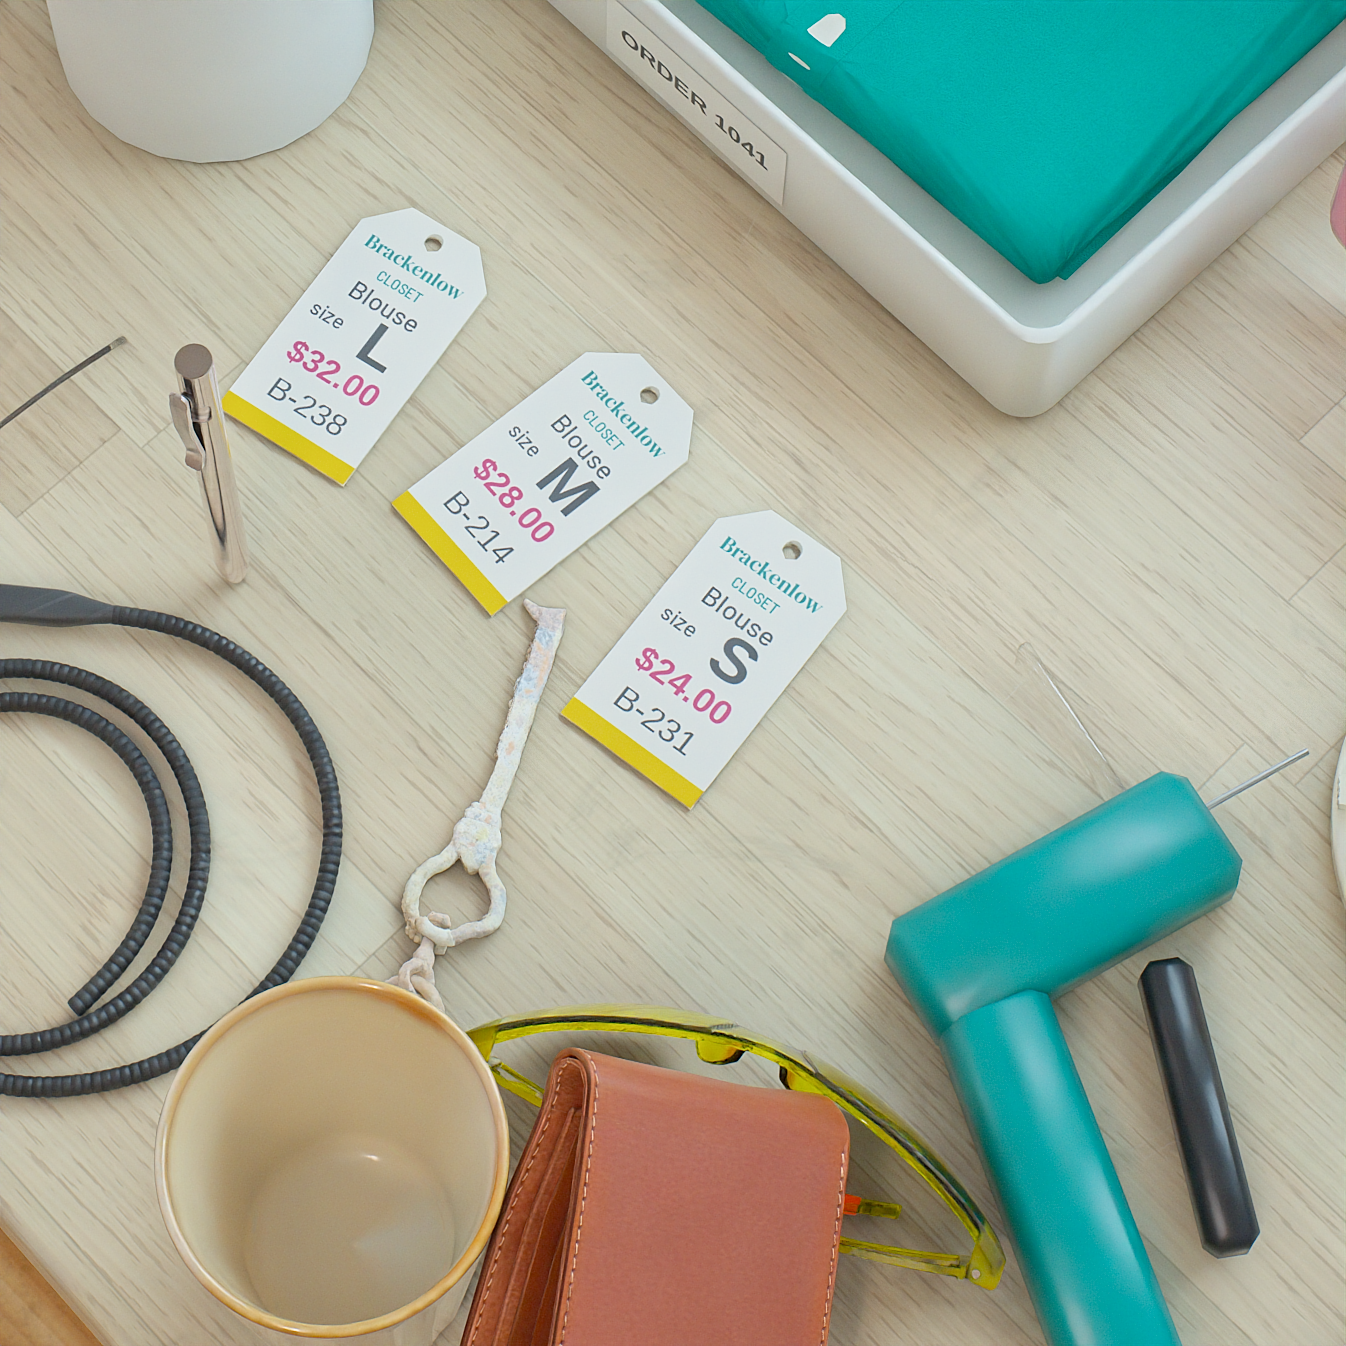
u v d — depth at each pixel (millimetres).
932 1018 1043
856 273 1160
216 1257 974
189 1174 969
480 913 1077
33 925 1079
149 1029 1064
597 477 1139
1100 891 1054
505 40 1215
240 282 1175
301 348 1162
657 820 1089
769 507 1135
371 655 1115
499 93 1206
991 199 1155
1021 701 1104
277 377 1158
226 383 1159
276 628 1120
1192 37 1180
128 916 1080
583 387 1153
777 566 1124
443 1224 1028
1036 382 1121
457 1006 1065
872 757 1097
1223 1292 1023
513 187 1189
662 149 1194
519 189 1189
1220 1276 1025
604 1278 936
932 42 1180
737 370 1157
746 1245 965
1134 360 1155
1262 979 1063
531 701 1102
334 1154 1038
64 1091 1051
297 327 1166
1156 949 1068
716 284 1171
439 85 1208
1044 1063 1031
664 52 1166
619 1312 937
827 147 1189
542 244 1179
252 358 1163
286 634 1119
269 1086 1000
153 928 1078
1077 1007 1061
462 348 1163
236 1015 967
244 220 1186
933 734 1100
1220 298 1165
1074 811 1088
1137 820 1063
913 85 1173
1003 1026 1036
